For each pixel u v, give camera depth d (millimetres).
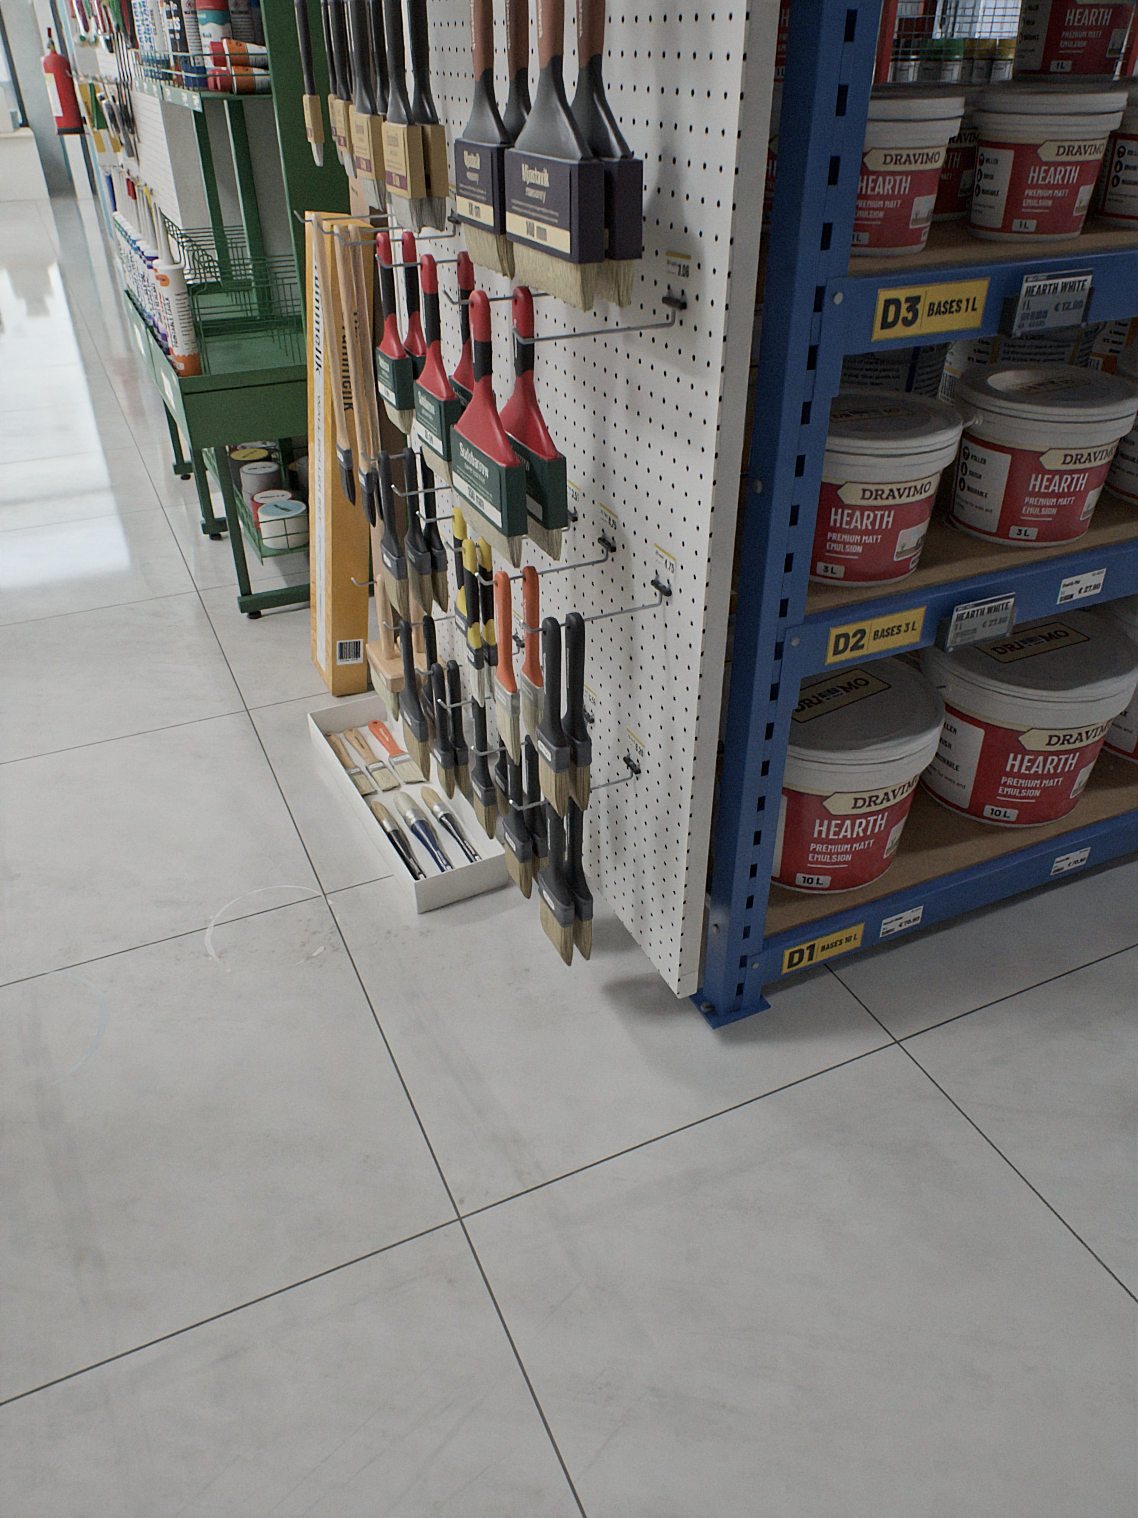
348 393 1860
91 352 4516
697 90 869
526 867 1437
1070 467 1252
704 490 1004
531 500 1154
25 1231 1196
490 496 1131
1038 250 1071
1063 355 1882
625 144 871
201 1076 1372
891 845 1496
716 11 824
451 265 1462
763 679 1167
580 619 1087
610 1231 1191
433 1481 987
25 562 2717
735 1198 1224
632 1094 1345
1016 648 1572
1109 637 1602
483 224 1037
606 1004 1470
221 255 2899
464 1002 1474
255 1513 966
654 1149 1279
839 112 921
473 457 1151
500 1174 1252
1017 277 1043
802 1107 1327
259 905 1641
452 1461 1001
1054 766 1554
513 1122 1311
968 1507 967
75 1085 1362
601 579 1259
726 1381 1058
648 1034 1425
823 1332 1098
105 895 1662
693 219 917
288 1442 1015
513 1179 1246
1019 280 1046
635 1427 1024
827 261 946
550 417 1283
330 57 1401
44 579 2631
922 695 1465
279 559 2723
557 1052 1401
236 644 2344
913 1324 1104
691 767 1162
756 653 1146
